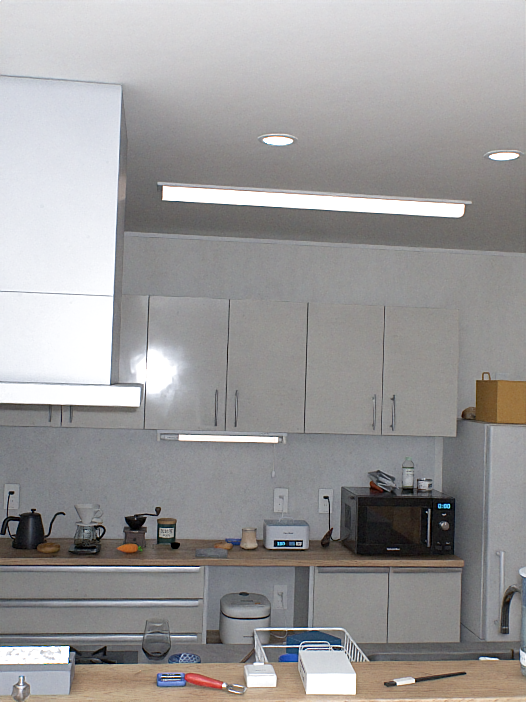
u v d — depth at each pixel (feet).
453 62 6.080
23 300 6.597
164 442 13.763
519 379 14.599
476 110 7.128
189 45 5.926
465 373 14.478
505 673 6.693
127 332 12.722
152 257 13.859
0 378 6.556
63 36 5.839
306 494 14.034
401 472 14.253
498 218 11.708
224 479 13.868
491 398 13.064
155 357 12.763
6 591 12.059
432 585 12.861
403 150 8.431
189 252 13.939
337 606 12.663
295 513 14.000
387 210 10.610
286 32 5.649
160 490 13.729
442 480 14.208
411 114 7.290
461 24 5.433
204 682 6.144
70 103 6.694
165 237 13.867
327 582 12.656
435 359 13.324
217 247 14.002
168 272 13.884
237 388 12.907
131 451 13.690
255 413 12.930
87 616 12.192
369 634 12.712
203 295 13.946
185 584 12.386
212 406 12.849
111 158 6.721
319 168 9.259
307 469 14.050
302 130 7.864
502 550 12.237
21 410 12.486
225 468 13.876
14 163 6.623
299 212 11.743
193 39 5.818
